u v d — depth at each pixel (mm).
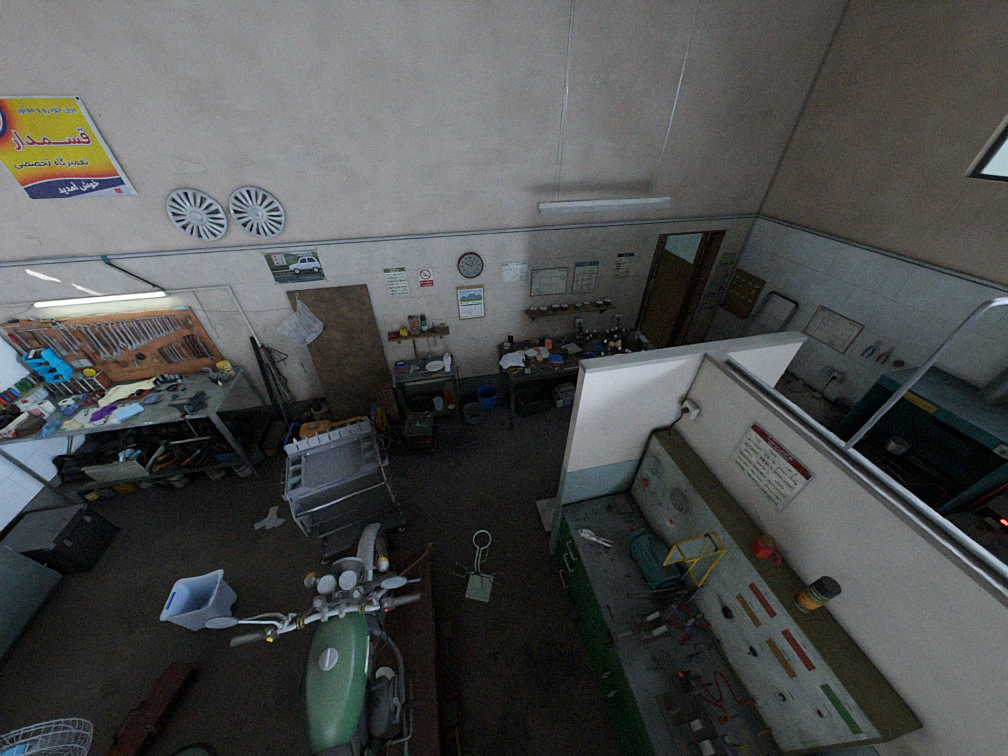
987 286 2314
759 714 1564
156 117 2350
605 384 1782
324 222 2973
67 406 3074
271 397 3846
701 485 1806
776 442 1467
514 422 4295
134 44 2131
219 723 2160
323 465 2606
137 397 3172
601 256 3761
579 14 2515
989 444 2072
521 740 2104
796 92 3179
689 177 3450
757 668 1539
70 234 2630
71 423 2904
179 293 3046
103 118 2295
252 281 3122
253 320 3340
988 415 2189
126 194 2552
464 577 2855
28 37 2020
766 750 1500
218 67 2273
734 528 1617
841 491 1244
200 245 2870
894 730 1079
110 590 2769
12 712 2191
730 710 1604
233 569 2903
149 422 2946
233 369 3457
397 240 3187
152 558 2973
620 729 1946
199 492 3498
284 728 2144
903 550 1086
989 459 2398
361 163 2775
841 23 2898
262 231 2863
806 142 3294
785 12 2782
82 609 2660
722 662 1746
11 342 2980
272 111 2466
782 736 1452
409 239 3206
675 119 3093
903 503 1093
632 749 1810
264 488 3537
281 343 3549
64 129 2273
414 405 4253
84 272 2790
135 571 2887
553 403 4576
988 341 2347
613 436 2088
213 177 2618
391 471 3706
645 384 1854
